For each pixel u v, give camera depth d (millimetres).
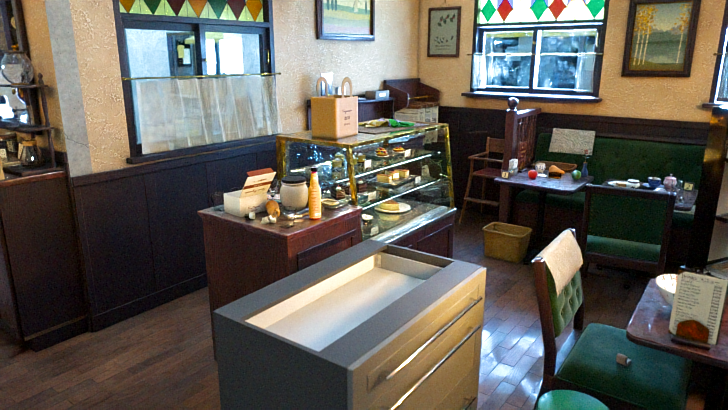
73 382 2602
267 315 1667
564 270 2124
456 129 5375
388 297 1878
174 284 3473
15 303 2750
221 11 3515
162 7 3173
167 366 2737
